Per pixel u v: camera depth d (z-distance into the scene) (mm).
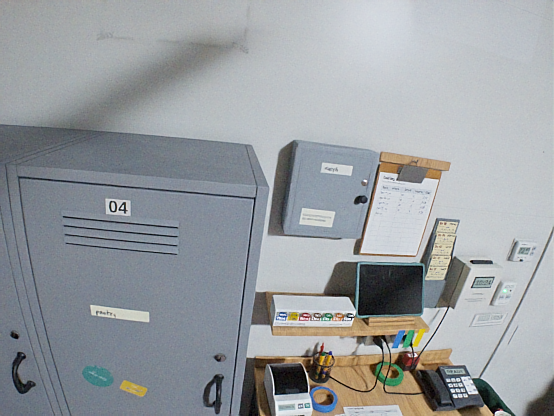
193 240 512
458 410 1034
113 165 502
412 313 998
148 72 817
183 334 573
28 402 606
